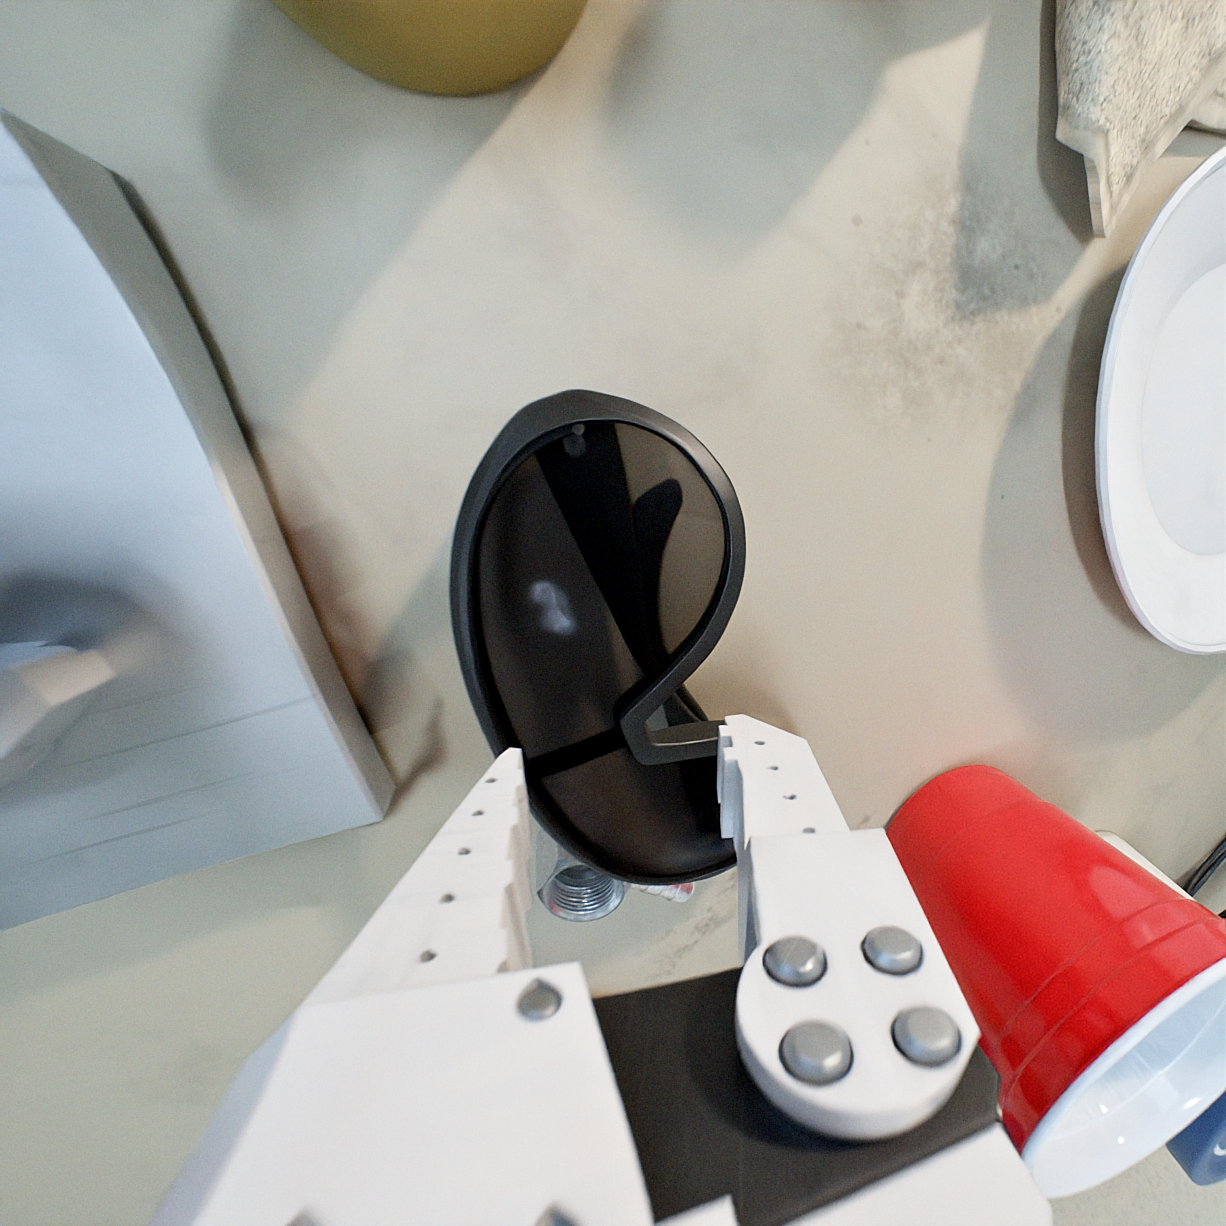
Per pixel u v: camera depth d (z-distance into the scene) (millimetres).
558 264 132
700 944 221
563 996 51
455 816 86
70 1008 153
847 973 53
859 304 158
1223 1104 166
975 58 141
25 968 145
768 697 192
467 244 124
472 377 135
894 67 137
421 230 120
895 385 169
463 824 84
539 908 193
